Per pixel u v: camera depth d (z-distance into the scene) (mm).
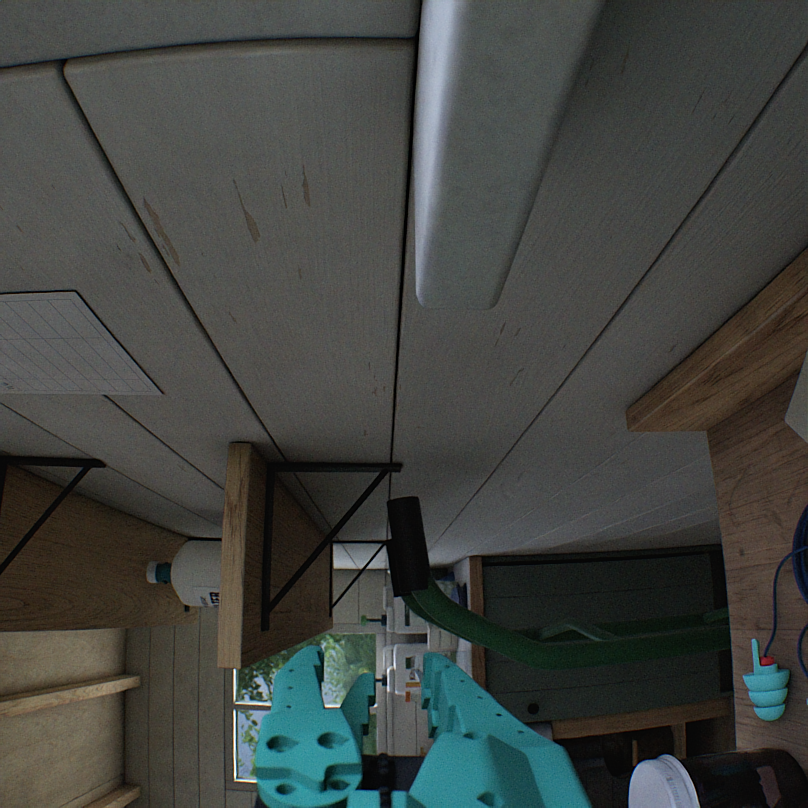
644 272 259
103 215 208
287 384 387
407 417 457
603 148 184
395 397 434
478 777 94
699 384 341
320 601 1063
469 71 79
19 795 1340
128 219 212
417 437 511
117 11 129
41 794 1435
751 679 313
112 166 184
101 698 1885
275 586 618
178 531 1172
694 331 316
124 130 168
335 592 2270
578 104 165
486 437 514
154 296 271
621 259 249
